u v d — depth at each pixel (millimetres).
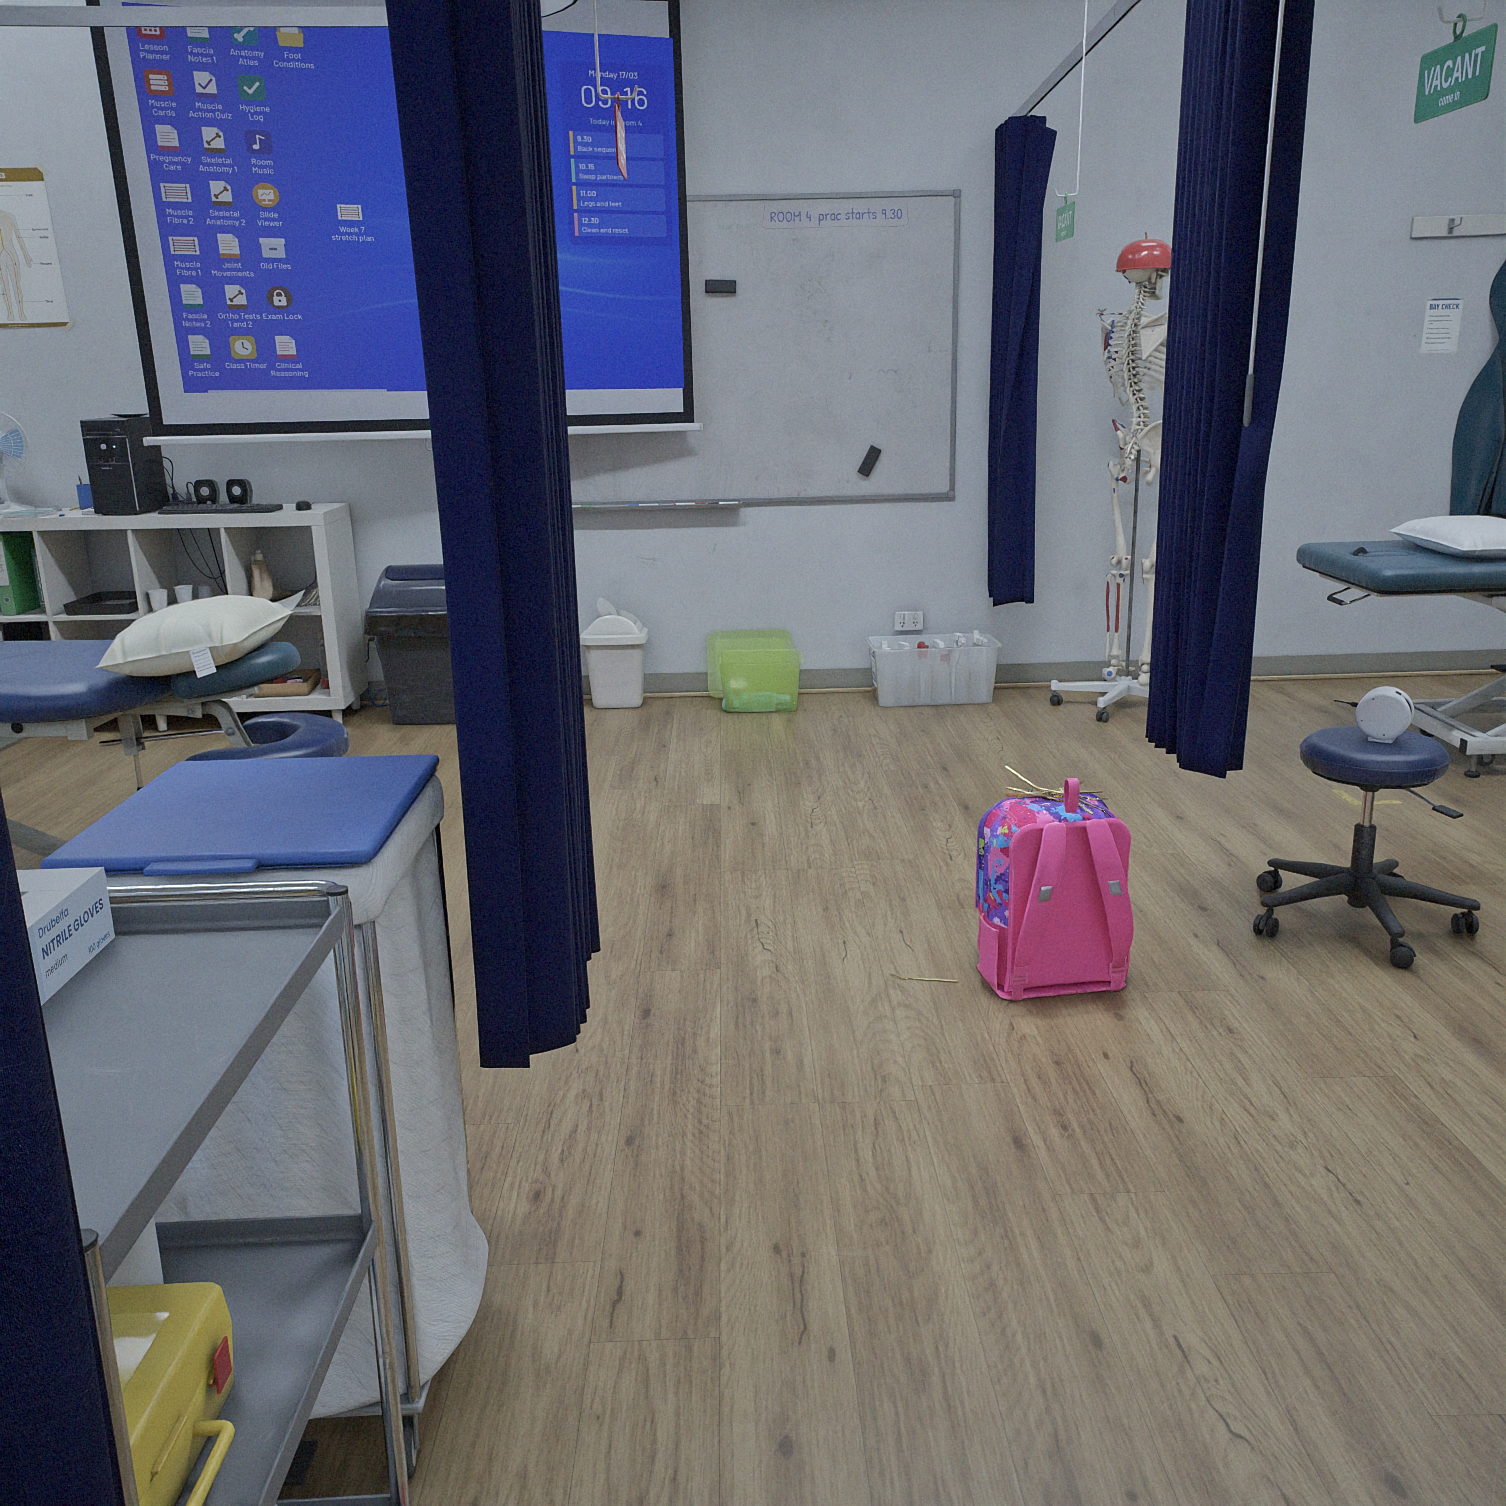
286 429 5272
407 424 5360
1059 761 4917
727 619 5934
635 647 5731
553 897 1943
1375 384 5747
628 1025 3022
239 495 5578
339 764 1915
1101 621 5984
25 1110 466
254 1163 1685
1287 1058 2827
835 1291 2150
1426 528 4696
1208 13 3029
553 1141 2579
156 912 1410
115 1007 1240
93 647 3793
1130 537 5888
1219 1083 2735
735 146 5429
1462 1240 2252
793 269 5544
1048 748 5083
